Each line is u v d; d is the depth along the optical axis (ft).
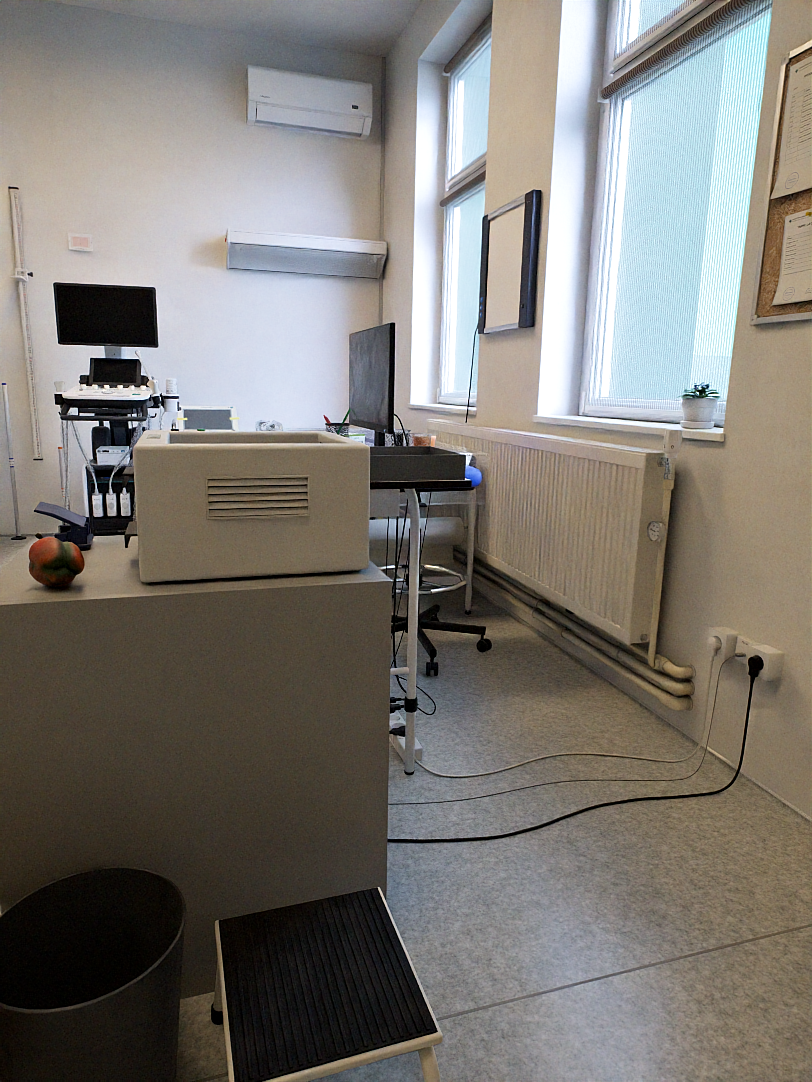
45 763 3.563
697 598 6.973
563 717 7.629
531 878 5.112
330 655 3.899
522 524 9.556
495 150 10.844
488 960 4.375
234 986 3.316
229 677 3.754
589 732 7.309
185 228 15.501
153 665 3.623
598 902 4.891
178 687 3.684
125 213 15.107
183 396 16.183
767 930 4.679
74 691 3.533
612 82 8.627
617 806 6.021
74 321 12.774
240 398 16.560
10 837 3.587
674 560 7.276
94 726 3.597
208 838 3.905
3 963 3.312
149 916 3.647
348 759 4.061
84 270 15.096
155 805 3.777
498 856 5.343
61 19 14.111
